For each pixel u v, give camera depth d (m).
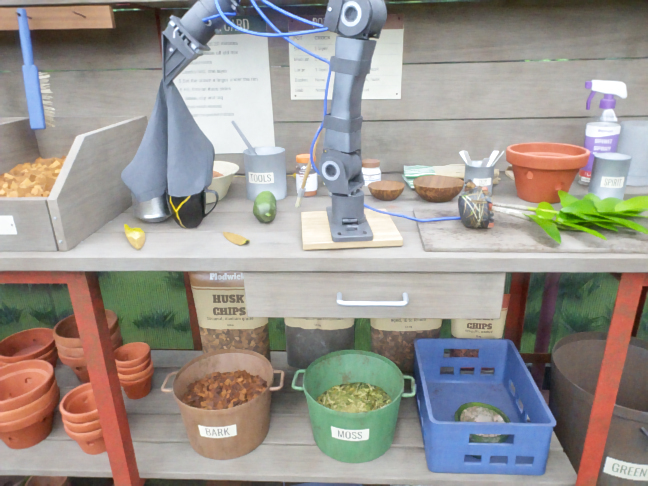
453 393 1.414
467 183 0.949
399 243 0.903
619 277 0.912
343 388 1.341
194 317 1.662
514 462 1.135
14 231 0.914
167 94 0.996
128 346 1.442
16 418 1.191
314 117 1.381
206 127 1.403
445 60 1.309
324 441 1.195
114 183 1.102
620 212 0.979
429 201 1.167
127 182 1.008
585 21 1.258
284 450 1.236
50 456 1.237
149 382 1.434
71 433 1.187
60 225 0.905
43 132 1.287
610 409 0.995
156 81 1.368
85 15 1.150
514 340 1.578
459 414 1.223
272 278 0.907
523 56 1.295
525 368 1.280
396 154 1.407
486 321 1.464
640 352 1.400
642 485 1.213
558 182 1.184
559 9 1.251
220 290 1.461
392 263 0.872
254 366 1.348
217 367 1.360
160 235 0.994
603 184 1.096
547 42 1.280
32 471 1.203
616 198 1.076
